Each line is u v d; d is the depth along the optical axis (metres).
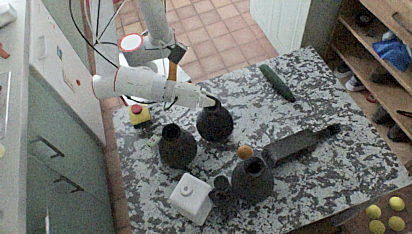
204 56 2.159
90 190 1.331
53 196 0.987
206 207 0.800
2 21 1.183
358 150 0.910
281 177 0.896
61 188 1.063
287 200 0.856
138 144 1.025
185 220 0.863
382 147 0.905
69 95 1.437
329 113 0.994
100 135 1.733
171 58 0.752
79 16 2.358
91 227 1.201
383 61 1.306
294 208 0.841
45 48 1.238
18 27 1.177
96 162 1.549
